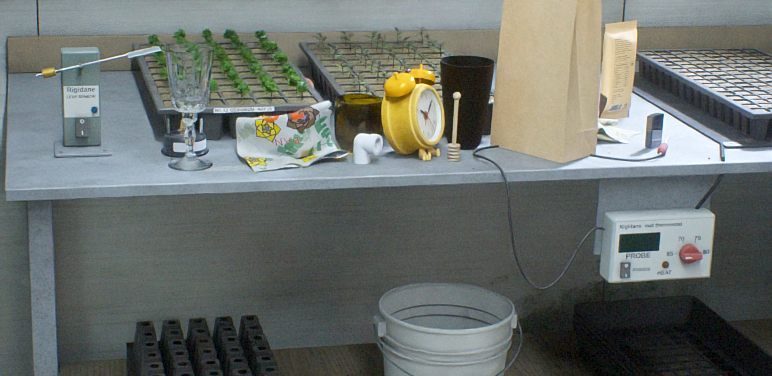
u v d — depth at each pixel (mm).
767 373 2975
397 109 2393
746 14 3291
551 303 3377
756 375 3010
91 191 2238
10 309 3100
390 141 2407
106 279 3128
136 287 3148
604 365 3085
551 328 3394
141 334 2934
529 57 2446
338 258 3232
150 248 3132
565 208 3320
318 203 3188
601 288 3395
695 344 3271
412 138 2395
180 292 3173
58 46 2946
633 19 3234
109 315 3151
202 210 3134
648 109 2805
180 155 2395
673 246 2474
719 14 3276
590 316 3233
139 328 2969
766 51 3293
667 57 3004
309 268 3223
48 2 2948
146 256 3134
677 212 2482
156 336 2930
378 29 3113
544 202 3305
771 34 3284
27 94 2779
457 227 3275
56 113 2649
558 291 3372
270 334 3245
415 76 2431
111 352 3175
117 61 2980
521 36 2453
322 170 2351
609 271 2464
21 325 3114
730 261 3451
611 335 3261
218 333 2974
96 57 2385
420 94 2417
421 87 2405
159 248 3136
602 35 3196
